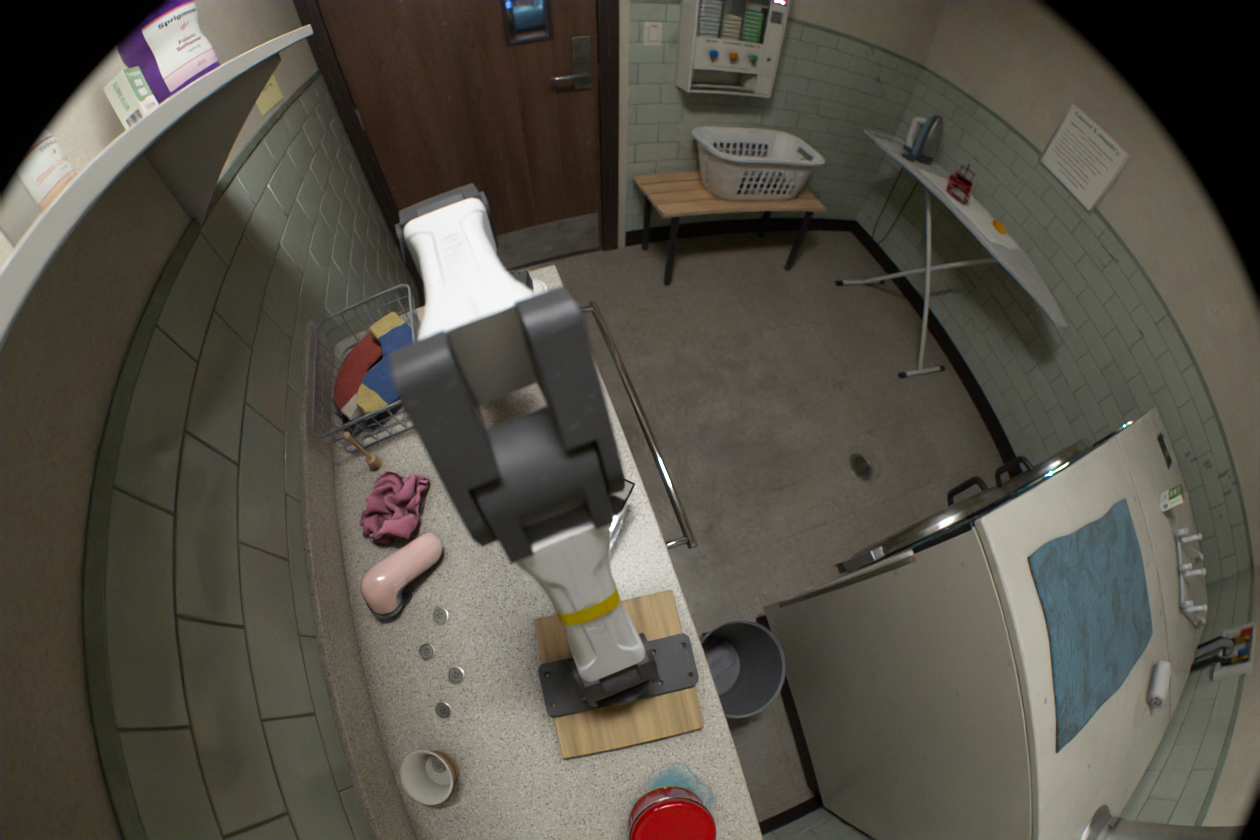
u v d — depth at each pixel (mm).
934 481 1596
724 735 552
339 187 827
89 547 167
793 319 1798
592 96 1060
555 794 535
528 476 223
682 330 1772
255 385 462
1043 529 419
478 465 207
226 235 360
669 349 1745
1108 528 412
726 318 1792
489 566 612
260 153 399
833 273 1896
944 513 721
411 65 713
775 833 1173
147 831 140
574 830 522
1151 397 609
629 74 974
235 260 394
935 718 588
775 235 1966
